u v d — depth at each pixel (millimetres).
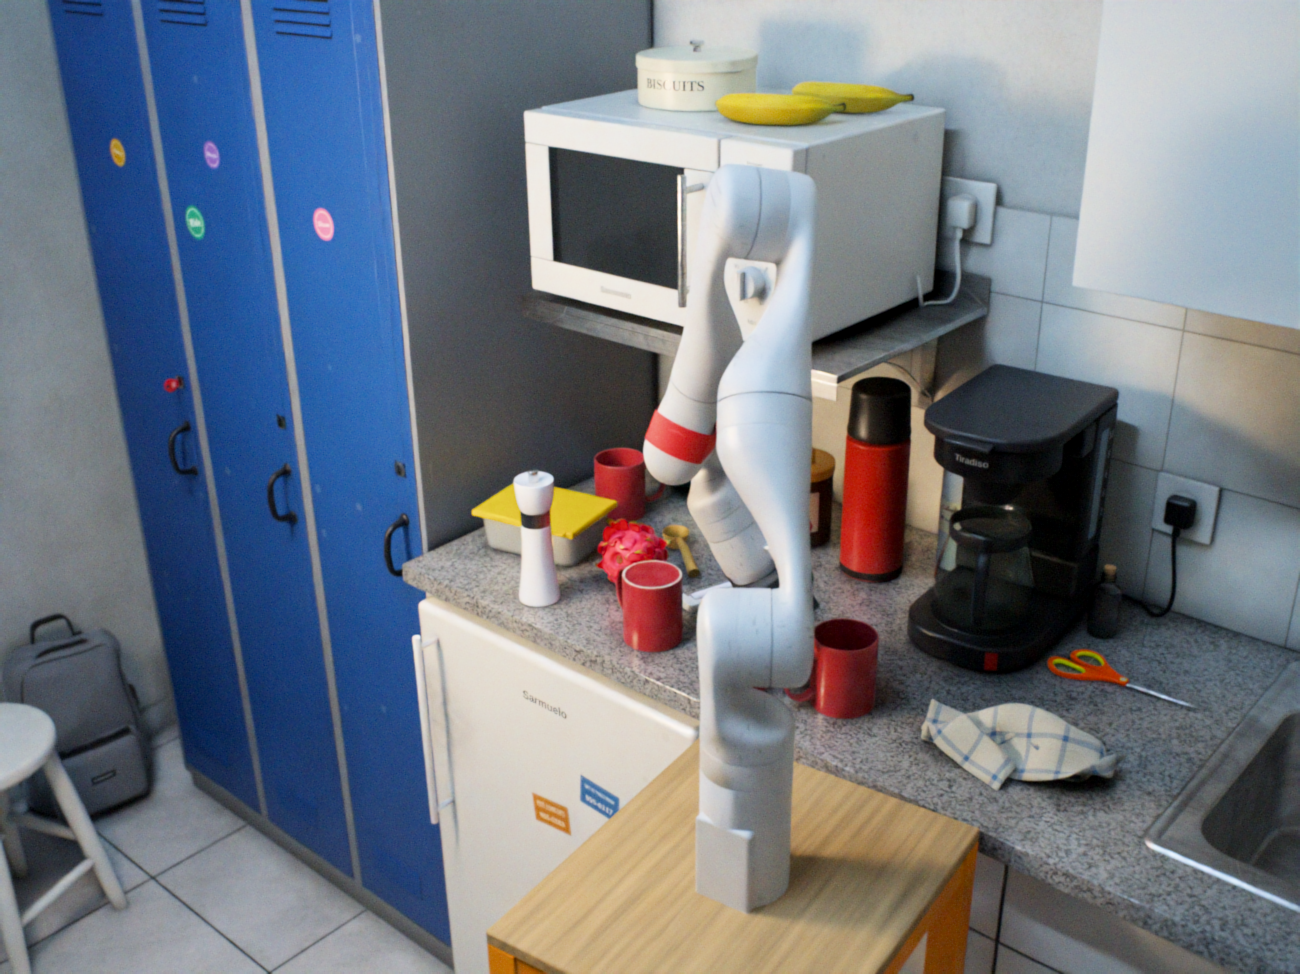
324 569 2388
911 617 1865
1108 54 1455
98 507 3033
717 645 1267
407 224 1956
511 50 2012
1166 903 1408
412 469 2115
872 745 1667
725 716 1299
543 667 1958
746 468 1306
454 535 2197
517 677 2007
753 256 1376
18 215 2724
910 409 1949
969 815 1543
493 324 2135
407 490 2143
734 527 1611
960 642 1804
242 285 2266
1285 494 1782
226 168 2185
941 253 2003
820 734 1690
